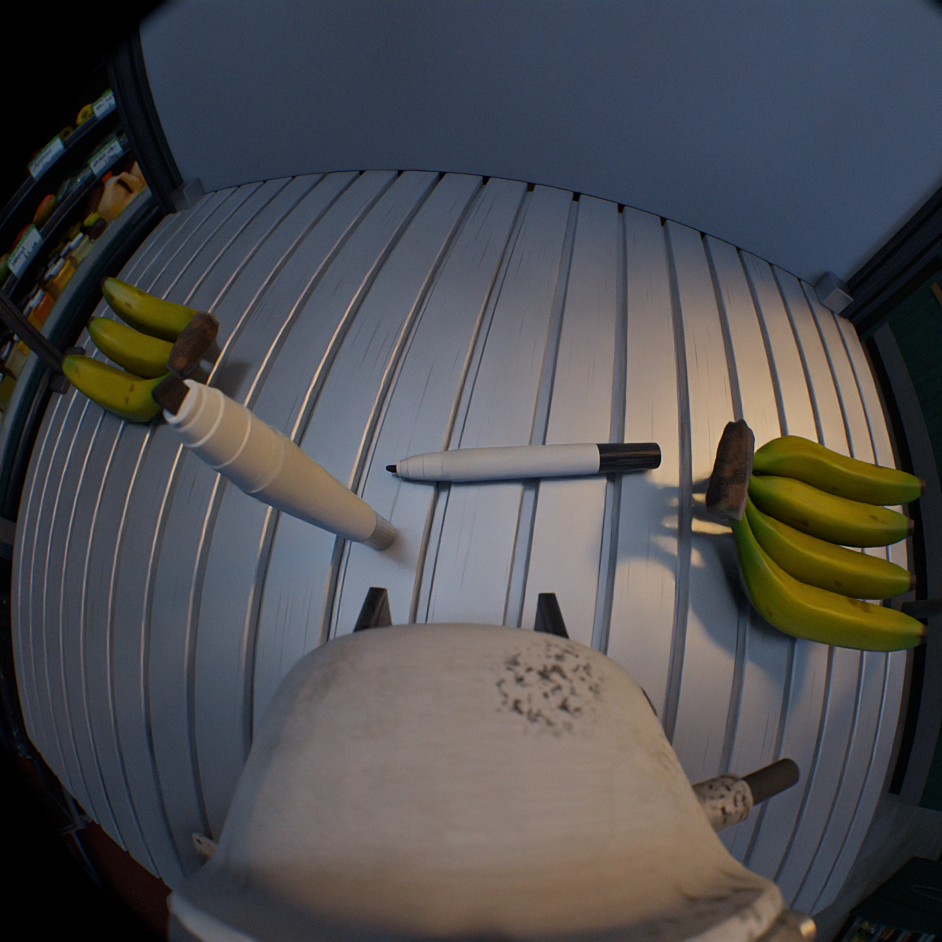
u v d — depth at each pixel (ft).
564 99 0.759
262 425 0.224
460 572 0.653
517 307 0.870
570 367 0.838
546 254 0.957
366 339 0.767
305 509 0.312
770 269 1.207
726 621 0.714
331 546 0.618
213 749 0.407
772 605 0.622
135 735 0.324
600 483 0.760
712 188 0.987
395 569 0.631
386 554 0.636
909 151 0.489
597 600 0.721
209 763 0.389
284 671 0.520
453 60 0.613
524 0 0.414
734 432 0.633
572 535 0.715
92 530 0.450
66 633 0.310
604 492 0.755
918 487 0.652
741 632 0.733
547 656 0.170
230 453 0.189
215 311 0.712
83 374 0.394
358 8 0.343
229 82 0.409
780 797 0.583
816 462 0.743
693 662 0.674
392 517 0.660
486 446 0.740
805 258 1.145
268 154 0.811
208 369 0.662
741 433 0.621
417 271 0.858
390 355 0.765
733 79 0.570
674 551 0.743
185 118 0.442
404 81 0.665
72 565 0.387
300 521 0.618
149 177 0.546
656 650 0.670
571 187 1.095
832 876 0.465
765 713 0.657
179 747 0.372
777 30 0.343
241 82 0.439
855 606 0.602
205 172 0.761
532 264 0.932
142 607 0.455
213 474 0.598
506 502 0.711
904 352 4.377
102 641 0.373
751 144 0.773
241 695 0.477
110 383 0.459
